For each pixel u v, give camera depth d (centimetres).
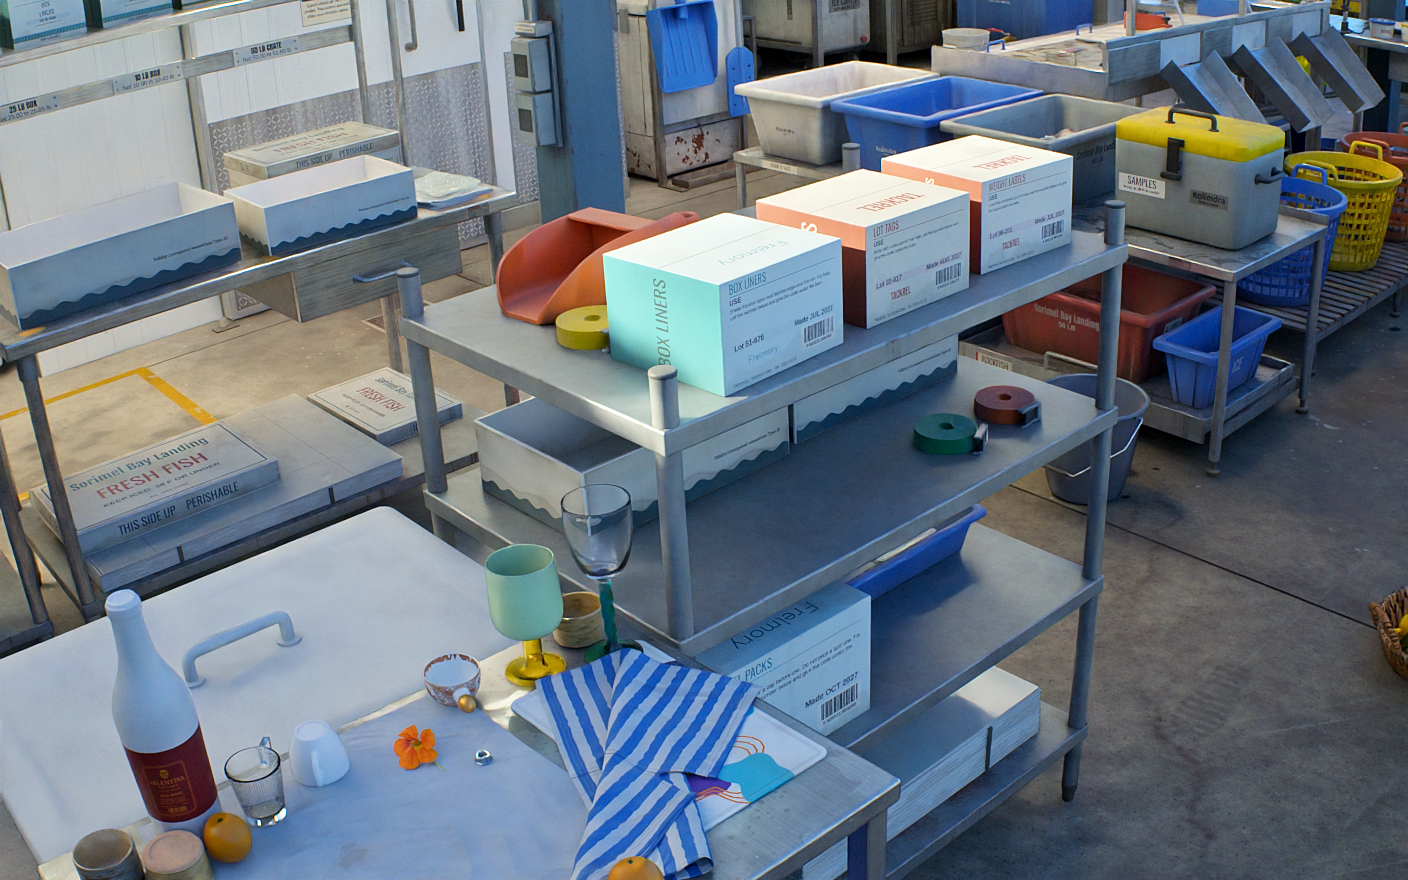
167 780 126.5
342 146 354.5
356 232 321.4
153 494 324.3
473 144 588.7
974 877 244.0
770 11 903.2
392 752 146.6
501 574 158.3
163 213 324.6
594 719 150.3
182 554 315.2
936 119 417.5
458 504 207.4
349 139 360.6
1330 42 533.9
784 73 937.2
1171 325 405.7
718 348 165.4
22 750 151.9
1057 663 303.5
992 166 205.4
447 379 470.4
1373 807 249.1
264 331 525.5
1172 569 335.9
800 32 889.6
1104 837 250.6
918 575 244.6
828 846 133.9
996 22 858.0
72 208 485.9
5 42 300.7
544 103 295.8
